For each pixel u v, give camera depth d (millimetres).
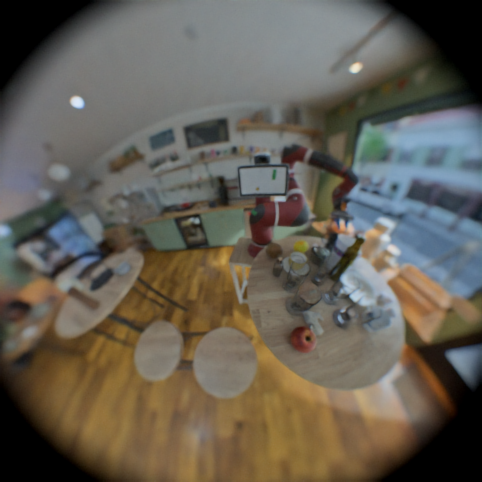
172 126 1188
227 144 1490
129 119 724
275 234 1983
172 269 1748
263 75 528
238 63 388
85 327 166
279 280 388
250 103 1041
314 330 210
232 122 1256
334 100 669
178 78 447
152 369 243
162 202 2054
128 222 2191
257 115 1073
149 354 297
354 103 512
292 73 451
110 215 2057
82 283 351
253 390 438
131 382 351
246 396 402
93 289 320
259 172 423
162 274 1644
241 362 308
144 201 1635
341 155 1100
